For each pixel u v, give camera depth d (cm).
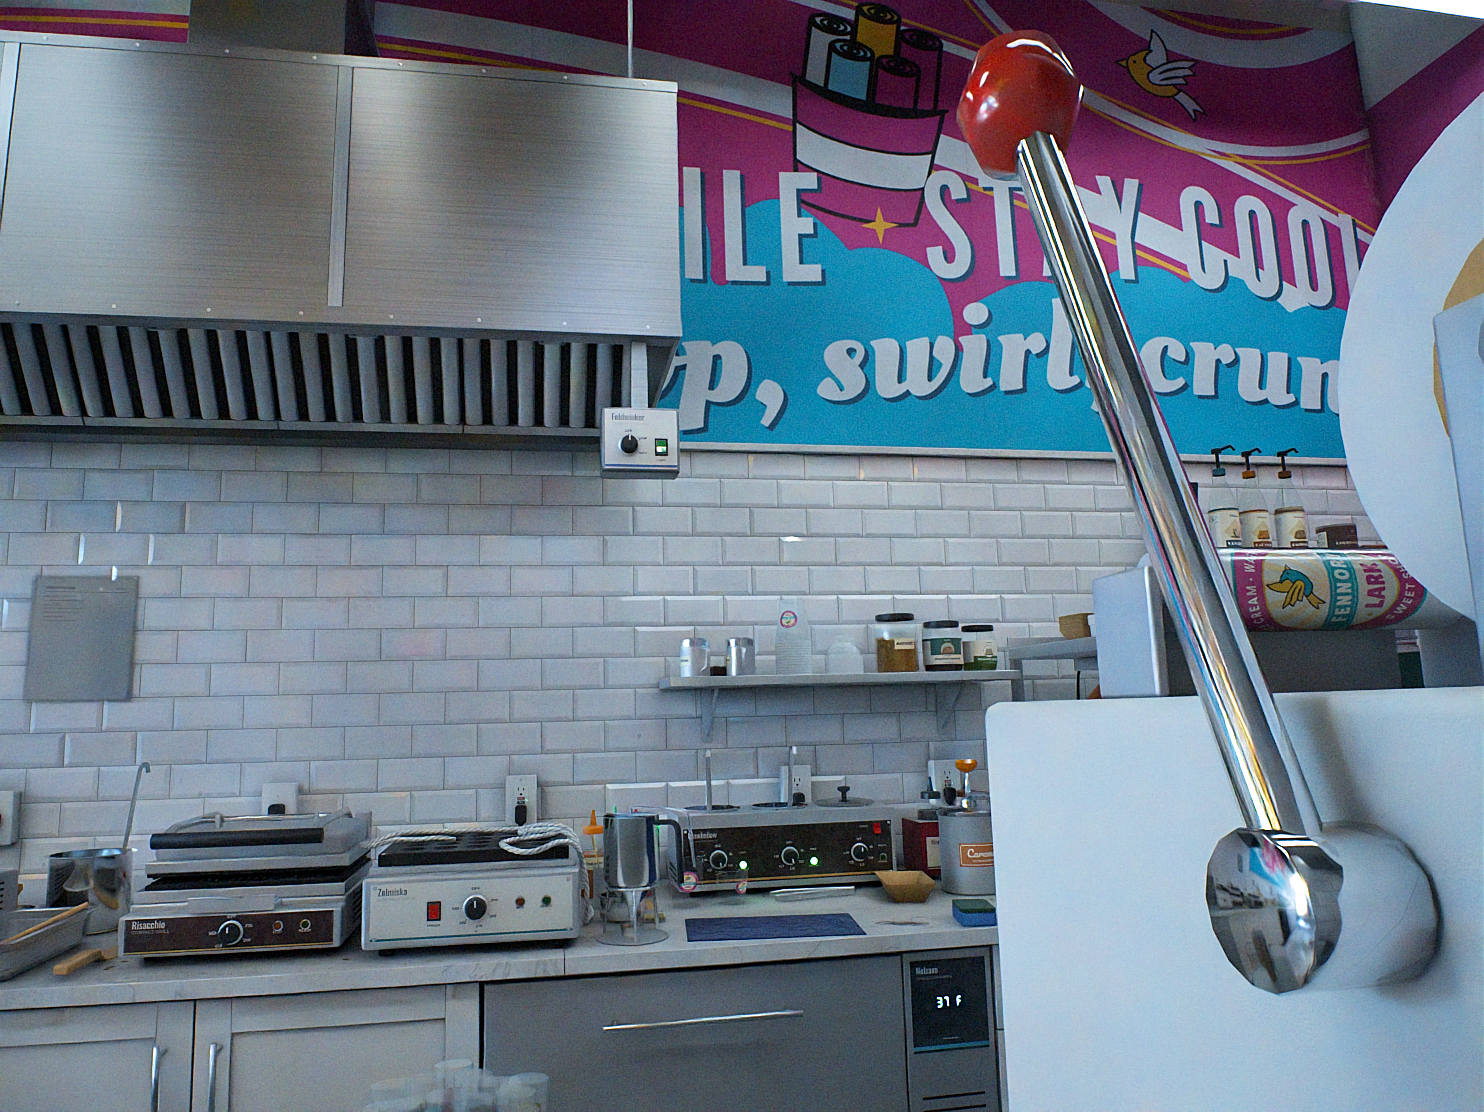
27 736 220.3
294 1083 156.7
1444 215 26.0
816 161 291.2
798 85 294.2
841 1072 171.3
